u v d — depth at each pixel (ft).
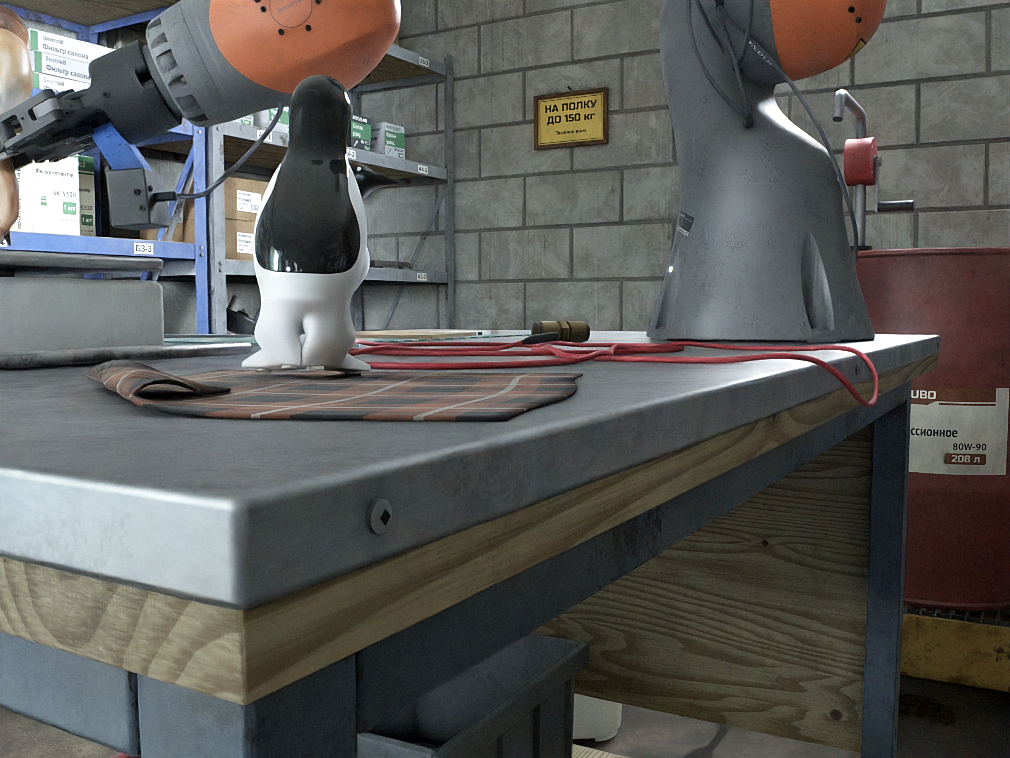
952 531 7.514
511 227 12.067
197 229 8.665
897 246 9.795
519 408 0.997
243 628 0.569
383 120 12.937
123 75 2.475
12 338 1.697
